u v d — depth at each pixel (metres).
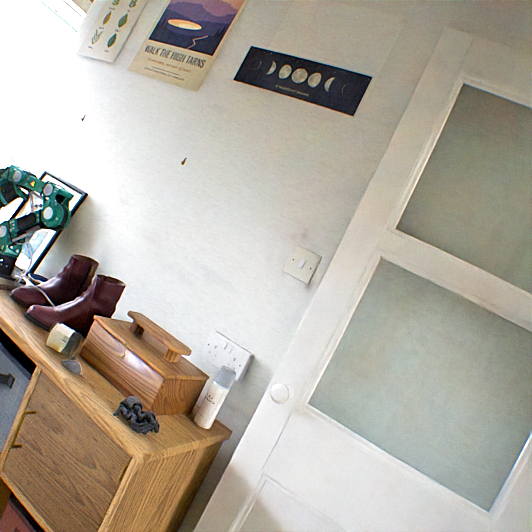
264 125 1.453
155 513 1.095
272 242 1.368
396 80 1.308
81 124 1.800
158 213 1.553
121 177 1.652
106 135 1.727
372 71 1.343
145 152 1.628
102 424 0.963
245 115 1.489
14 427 1.085
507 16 1.210
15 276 1.456
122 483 0.929
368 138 1.310
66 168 1.784
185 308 1.443
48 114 1.905
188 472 1.160
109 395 1.081
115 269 1.583
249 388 1.313
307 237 1.328
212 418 1.195
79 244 1.675
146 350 1.169
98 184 1.693
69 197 1.421
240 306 1.370
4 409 1.152
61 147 1.823
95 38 1.878
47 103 1.924
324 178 1.341
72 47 1.937
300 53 1.453
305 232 1.333
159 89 1.663
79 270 1.441
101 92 1.790
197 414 1.200
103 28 1.871
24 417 1.037
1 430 1.145
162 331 1.239
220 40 1.591
